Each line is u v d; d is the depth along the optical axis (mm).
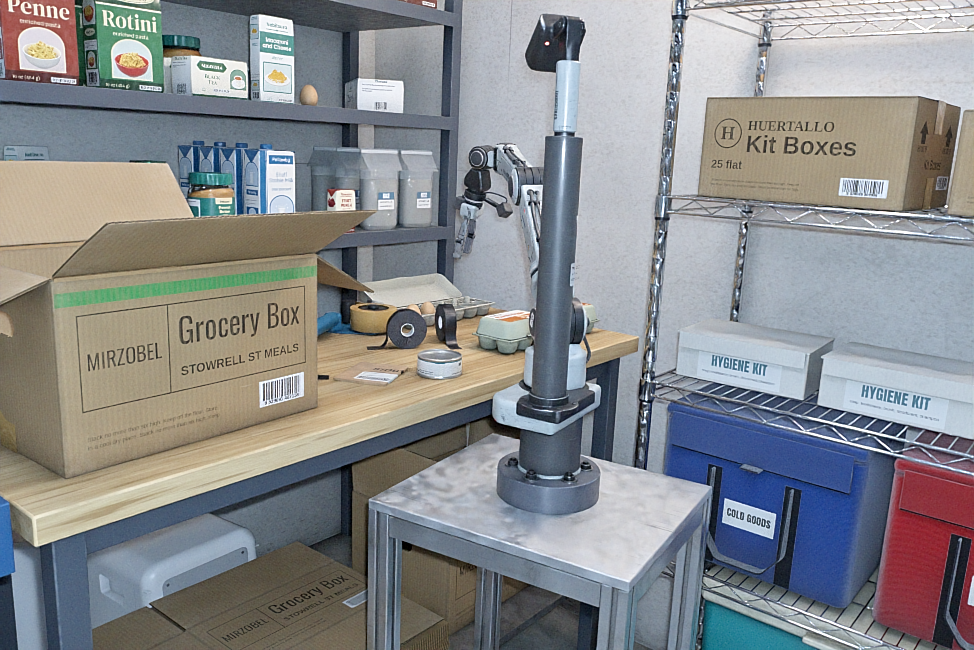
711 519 1592
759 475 1519
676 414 1602
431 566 1784
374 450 1391
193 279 1123
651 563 1165
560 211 1131
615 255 2090
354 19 2141
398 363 1638
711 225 1915
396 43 2466
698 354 1596
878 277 1700
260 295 1217
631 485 1406
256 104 1711
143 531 1079
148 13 1528
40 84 1384
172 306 1104
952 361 1453
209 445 1162
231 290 1174
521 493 1287
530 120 2197
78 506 963
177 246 1027
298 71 2325
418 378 1540
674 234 1978
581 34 1108
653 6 1930
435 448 2129
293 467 1259
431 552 1777
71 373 1009
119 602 1761
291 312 1268
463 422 1567
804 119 1388
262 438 1198
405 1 2013
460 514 1267
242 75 1698
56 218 1289
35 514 932
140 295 1065
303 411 1324
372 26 2255
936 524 1337
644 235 2029
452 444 2180
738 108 1461
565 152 1114
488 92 2273
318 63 2373
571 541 1195
